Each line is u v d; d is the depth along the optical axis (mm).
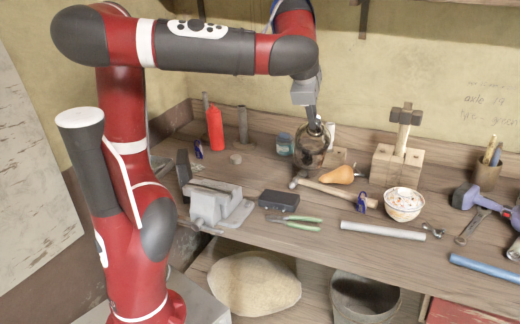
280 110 1606
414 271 1003
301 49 745
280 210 1208
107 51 694
